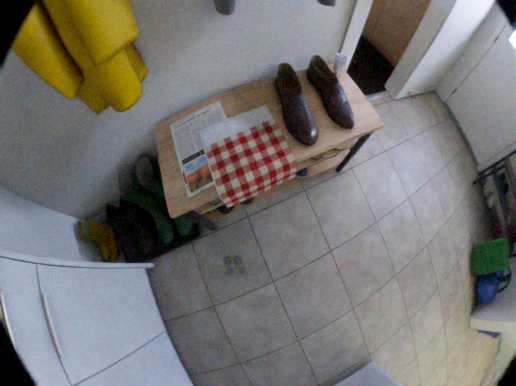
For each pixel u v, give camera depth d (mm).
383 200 995
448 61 884
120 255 886
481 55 566
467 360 558
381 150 1089
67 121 341
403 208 981
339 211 977
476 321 615
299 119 540
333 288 865
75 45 146
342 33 558
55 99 255
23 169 274
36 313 133
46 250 436
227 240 932
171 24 333
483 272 677
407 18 864
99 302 398
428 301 806
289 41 541
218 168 533
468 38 574
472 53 661
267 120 586
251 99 613
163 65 430
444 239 917
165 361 558
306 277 884
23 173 282
